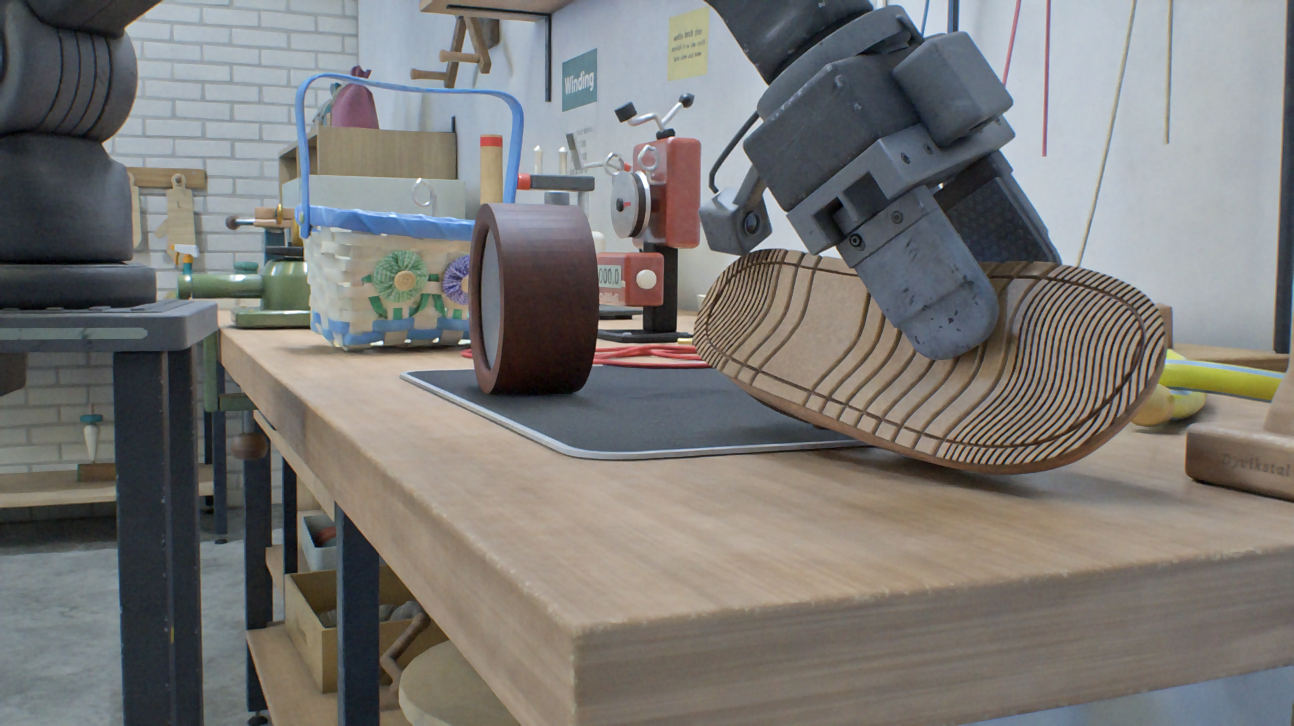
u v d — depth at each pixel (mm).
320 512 4005
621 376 834
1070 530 390
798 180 467
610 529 383
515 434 582
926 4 1153
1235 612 367
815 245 472
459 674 1014
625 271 1184
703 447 529
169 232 4329
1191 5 1008
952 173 492
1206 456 469
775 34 480
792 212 474
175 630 823
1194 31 1006
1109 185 1099
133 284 719
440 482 459
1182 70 1019
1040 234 494
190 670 827
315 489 1463
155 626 689
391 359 984
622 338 1181
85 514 4346
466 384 774
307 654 2214
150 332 663
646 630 291
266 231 1904
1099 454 542
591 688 287
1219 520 406
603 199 2262
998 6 1232
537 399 698
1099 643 347
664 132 1224
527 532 378
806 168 463
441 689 979
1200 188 1005
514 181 1131
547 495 436
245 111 4450
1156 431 616
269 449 3021
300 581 2449
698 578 326
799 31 475
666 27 1983
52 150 706
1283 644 376
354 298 1020
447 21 3315
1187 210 1018
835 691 314
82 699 2588
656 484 459
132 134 4311
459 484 456
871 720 318
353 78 1040
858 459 521
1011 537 379
